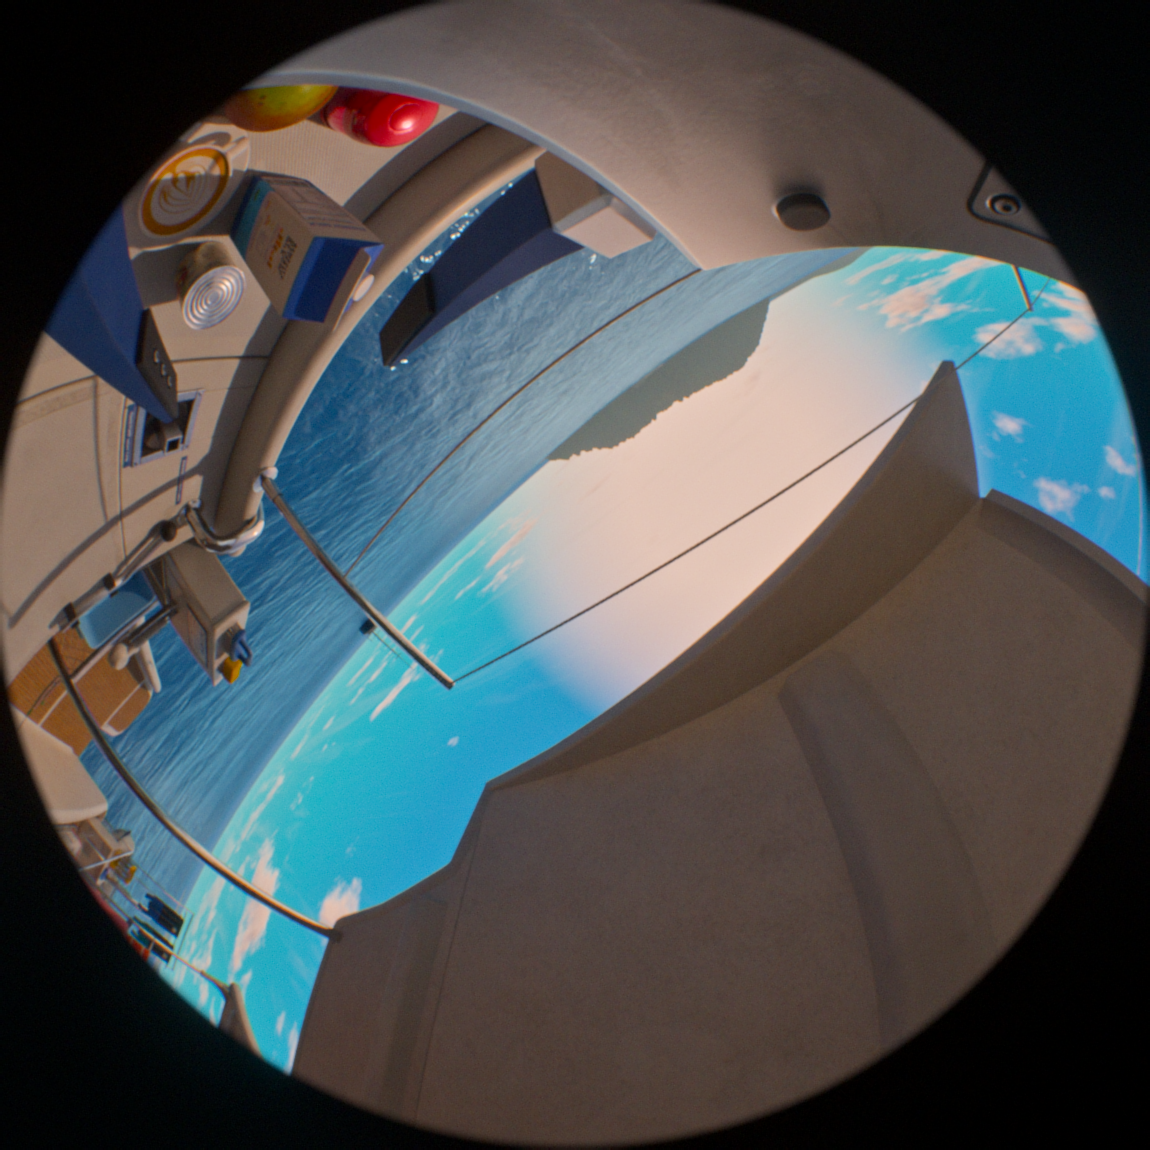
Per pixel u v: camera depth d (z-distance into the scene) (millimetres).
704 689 607
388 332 68
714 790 482
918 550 436
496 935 410
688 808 485
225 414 325
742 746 517
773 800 390
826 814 305
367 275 177
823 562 472
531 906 456
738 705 597
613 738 690
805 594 501
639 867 434
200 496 385
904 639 394
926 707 285
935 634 341
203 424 286
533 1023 182
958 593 332
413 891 609
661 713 643
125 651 243
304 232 104
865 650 454
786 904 230
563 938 358
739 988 145
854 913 148
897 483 392
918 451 358
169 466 254
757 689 592
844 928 139
